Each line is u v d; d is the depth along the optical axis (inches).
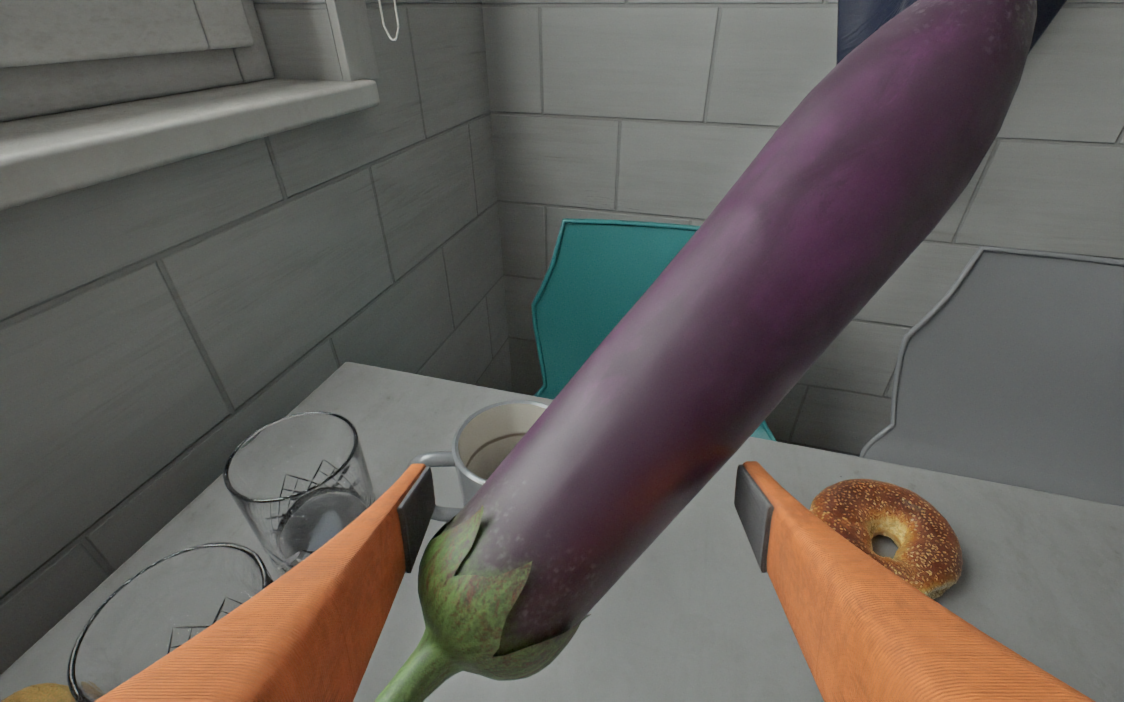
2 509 14.17
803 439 48.53
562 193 41.94
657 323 4.18
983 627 12.93
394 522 3.56
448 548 3.59
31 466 14.67
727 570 14.23
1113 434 29.12
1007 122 31.48
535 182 42.08
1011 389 30.37
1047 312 28.16
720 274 4.27
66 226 14.60
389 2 26.53
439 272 36.01
